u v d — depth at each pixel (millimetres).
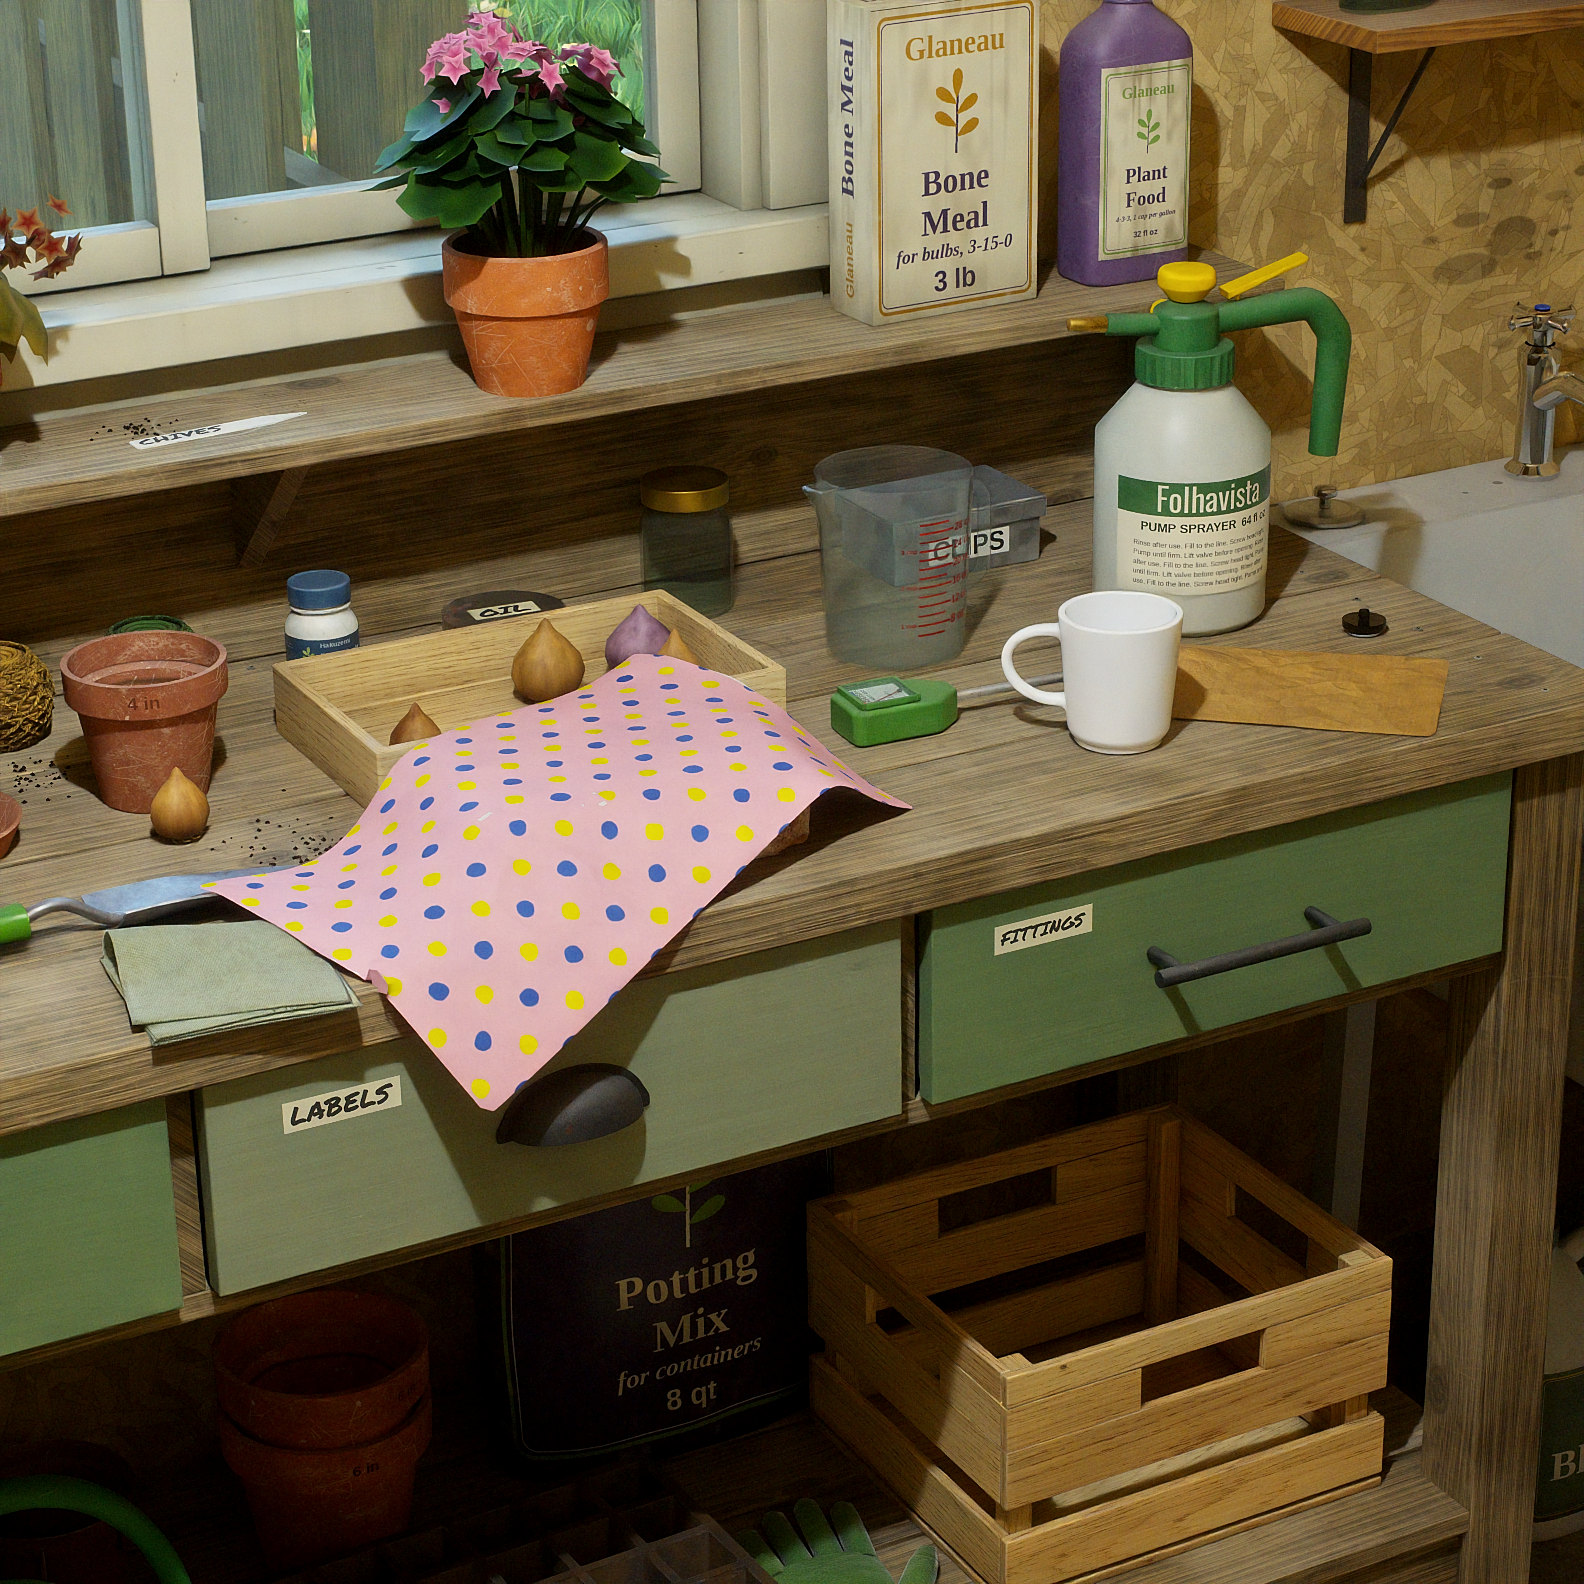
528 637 2614
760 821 2292
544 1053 2202
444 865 2243
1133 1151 3004
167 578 2632
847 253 2749
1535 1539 3187
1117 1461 2704
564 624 2624
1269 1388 2755
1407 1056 3411
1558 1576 3145
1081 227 2824
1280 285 2854
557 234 2630
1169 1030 2493
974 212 2755
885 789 2439
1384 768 2494
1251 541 2682
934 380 2888
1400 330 3122
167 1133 2148
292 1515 2694
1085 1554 2721
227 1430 2687
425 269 2632
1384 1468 2871
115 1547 2652
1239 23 2940
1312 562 2844
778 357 2672
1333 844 2508
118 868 2341
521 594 2732
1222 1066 3305
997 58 2722
